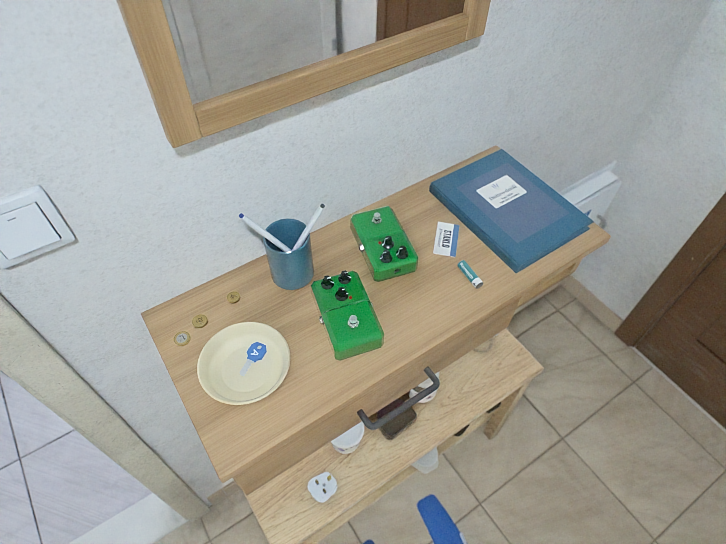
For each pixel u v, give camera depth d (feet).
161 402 3.049
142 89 1.708
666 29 3.457
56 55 1.496
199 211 2.209
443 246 2.696
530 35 2.677
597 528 4.577
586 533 4.551
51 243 1.871
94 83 1.609
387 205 2.879
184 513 4.321
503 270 2.608
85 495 4.690
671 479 4.844
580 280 5.927
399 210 2.857
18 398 5.253
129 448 3.120
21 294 1.983
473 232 2.754
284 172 2.339
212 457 2.020
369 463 3.423
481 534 4.535
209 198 2.192
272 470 2.242
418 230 2.767
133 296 2.329
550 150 3.697
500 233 2.674
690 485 4.813
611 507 4.686
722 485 4.816
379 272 2.481
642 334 5.490
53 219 1.811
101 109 1.676
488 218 2.739
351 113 2.327
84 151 1.739
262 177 2.283
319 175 2.486
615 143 4.285
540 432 5.104
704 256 4.435
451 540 4.462
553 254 2.677
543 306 6.023
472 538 4.515
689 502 4.721
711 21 3.630
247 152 2.140
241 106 1.886
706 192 4.209
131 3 1.450
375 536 4.514
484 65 2.630
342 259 2.638
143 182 1.953
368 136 2.496
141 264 2.227
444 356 2.536
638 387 5.421
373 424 2.312
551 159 3.805
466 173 2.953
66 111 1.618
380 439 3.523
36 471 4.813
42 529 4.514
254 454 2.029
